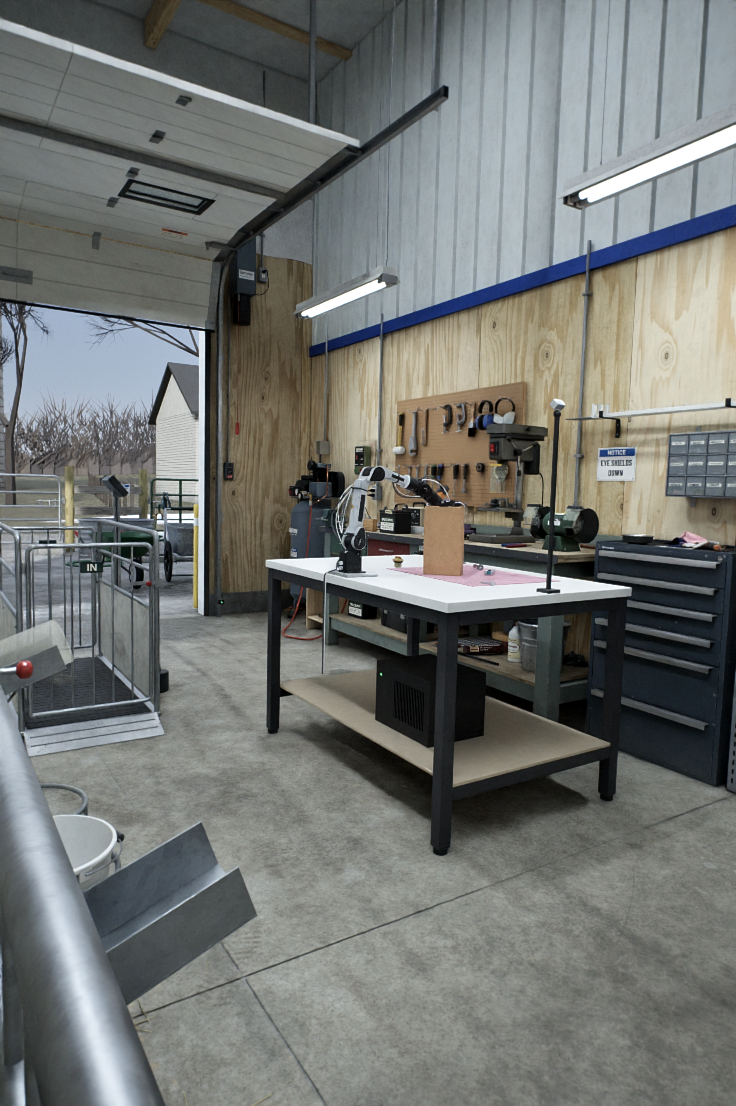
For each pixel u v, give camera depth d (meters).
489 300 4.616
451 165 4.940
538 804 2.704
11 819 0.304
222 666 4.643
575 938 1.893
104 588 4.382
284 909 1.989
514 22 4.391
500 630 4.650
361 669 4.659
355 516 2.810
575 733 2.817
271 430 6.611
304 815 2.563
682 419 3.501
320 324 6.597
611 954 1.831
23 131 3.934
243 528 6.551
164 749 3.165
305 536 6.093
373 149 4.044
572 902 2.060
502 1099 1.385
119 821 2.481
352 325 6.099
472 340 4.805
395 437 5.612
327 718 3.649
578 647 4.099
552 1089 1.411
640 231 3.673
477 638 4.560
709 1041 1.547
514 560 3.641
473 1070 1.453
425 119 5.174
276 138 4.024
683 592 3.004
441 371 5.097
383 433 5.755
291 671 4.562
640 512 3.720
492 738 2.735
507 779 2.433
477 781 2.357
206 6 5.487
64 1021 0.192
